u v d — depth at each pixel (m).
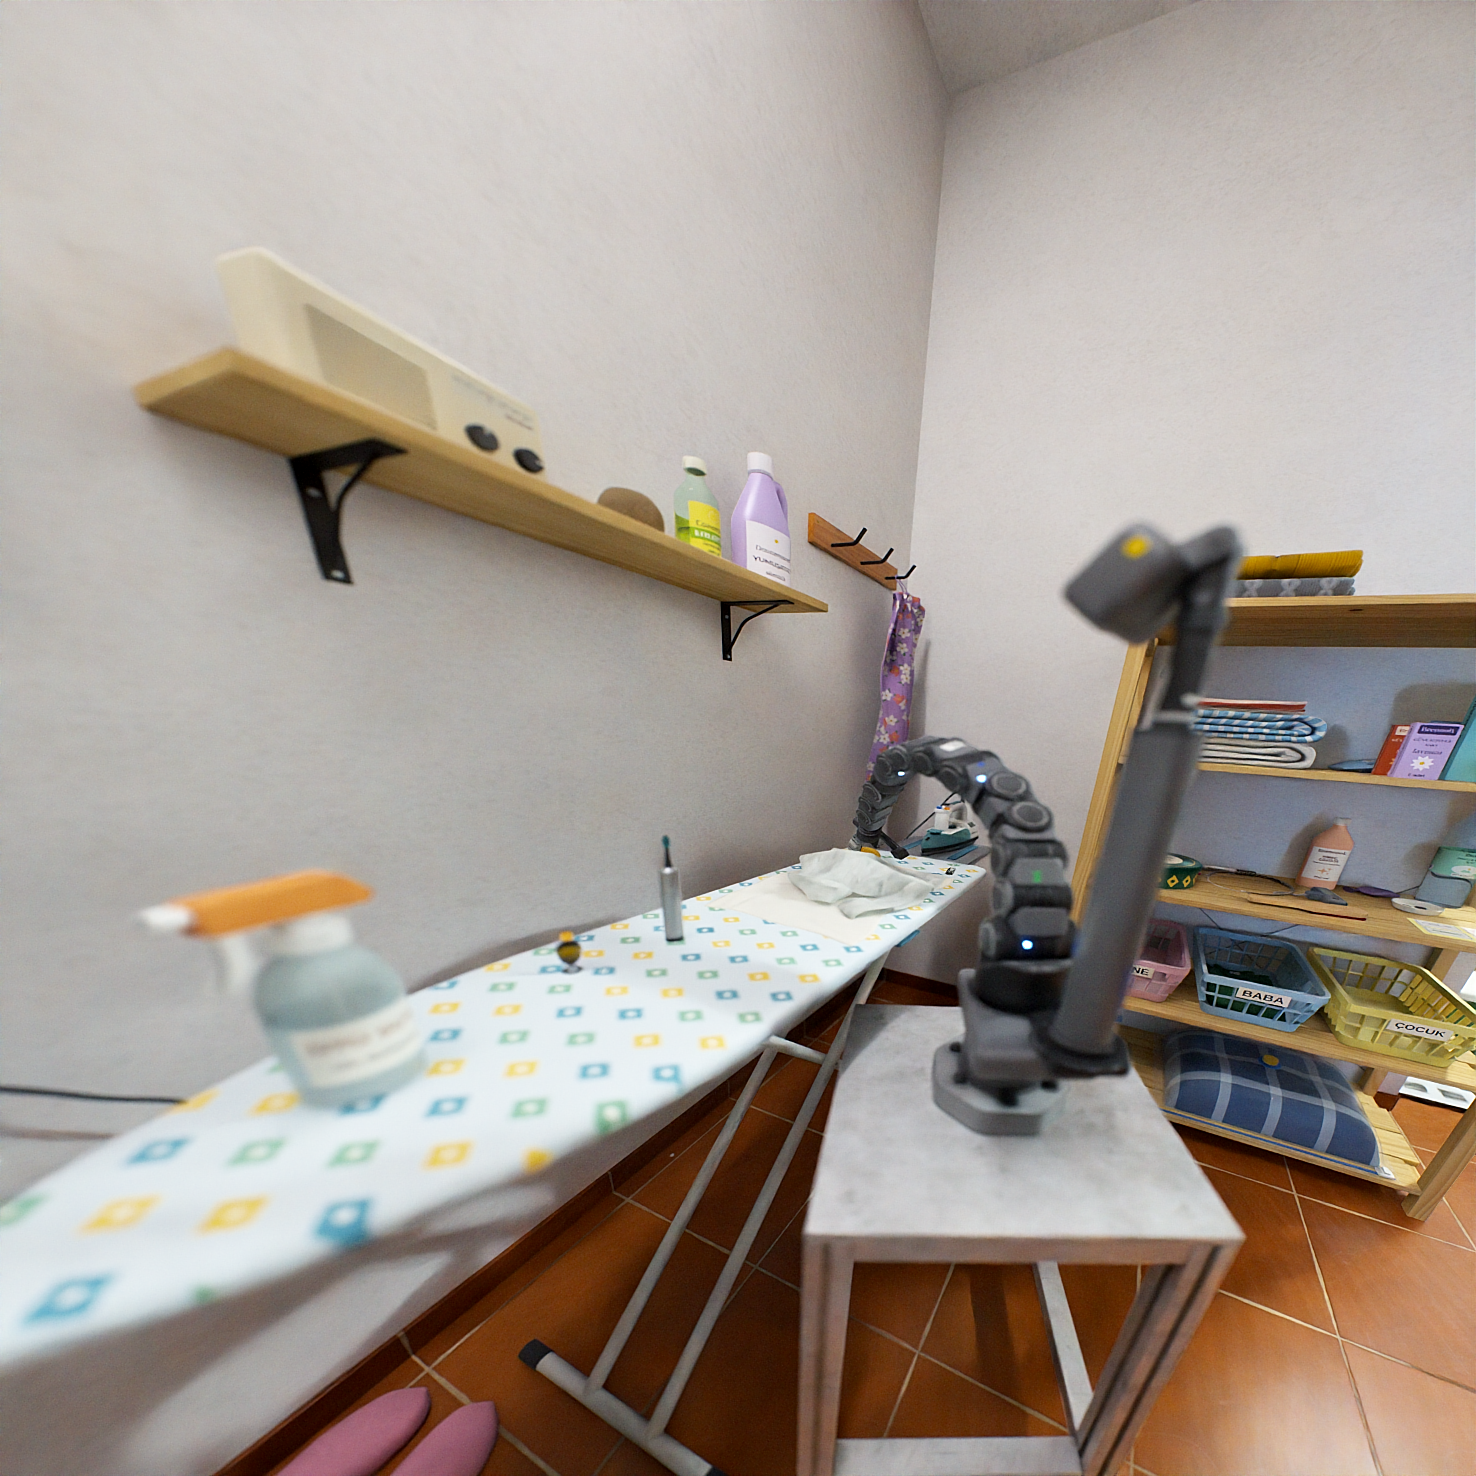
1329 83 0.972
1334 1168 1.196
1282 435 1.148
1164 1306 0.507
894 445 1.325
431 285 0.540
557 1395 0.762
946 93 1.168
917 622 1.474
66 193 0.371
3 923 0.419
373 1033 0.364
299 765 0.543
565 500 0.554
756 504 0.864
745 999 0.548
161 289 0.412
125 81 0.380
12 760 0.406
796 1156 1.211
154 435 0.424
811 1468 0.611
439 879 0.679
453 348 0.567
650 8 0.647
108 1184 0.302
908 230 1.170
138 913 0.476
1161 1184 0.514
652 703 0.893
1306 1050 1.135
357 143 0.477
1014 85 1.132
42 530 0.394
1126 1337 0.572
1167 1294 0.504
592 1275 0.927
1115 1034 0.498
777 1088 1.430
